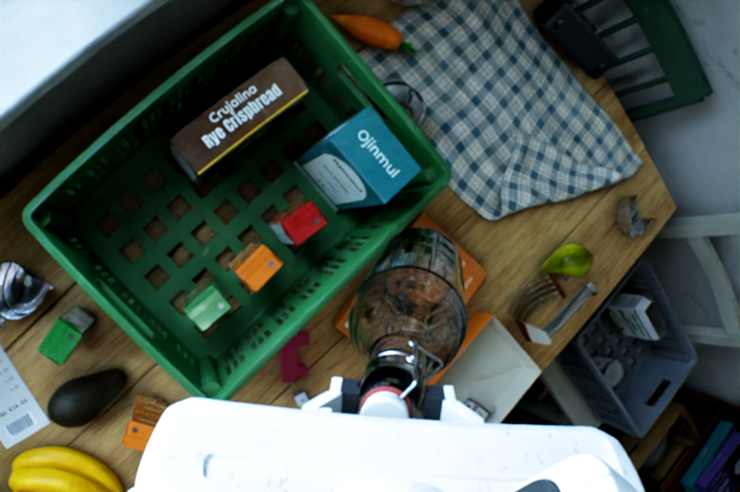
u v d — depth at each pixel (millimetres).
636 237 967
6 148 573
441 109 812
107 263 656
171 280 685
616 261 951
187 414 214
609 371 1216
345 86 655
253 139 660
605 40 1038
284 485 182
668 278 1437
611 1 950
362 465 193
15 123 535
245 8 705
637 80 1047
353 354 788
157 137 667
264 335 632
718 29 802
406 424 220
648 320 1131
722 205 1085
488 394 868
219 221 702
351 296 782
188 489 171
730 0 743
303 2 564
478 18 826
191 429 205
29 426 637
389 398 246
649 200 975
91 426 668
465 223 837
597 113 915
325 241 752
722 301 1174
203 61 533
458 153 825
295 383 761
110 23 436
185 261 701
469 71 824
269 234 725
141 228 668
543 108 876
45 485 585
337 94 692
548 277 866
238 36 550
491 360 865
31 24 411
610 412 1236
